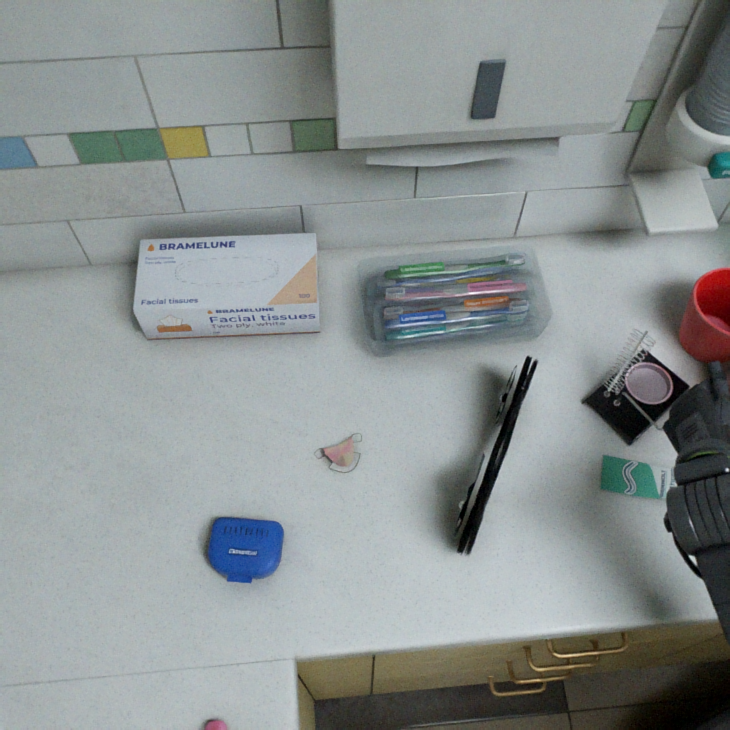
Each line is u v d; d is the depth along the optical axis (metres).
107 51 0.786
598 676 1.655
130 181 0.954
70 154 0.905
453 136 0.791
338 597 0.885
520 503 0.940
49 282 1.083
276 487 0.946
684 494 0.725
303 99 0.864
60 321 1.053
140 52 0.791
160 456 0.963
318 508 0.934
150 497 0.938
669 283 1.094
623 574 0.901
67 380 1.011
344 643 0.862
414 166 0.976
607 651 0.965
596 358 1.036
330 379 1.016
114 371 1.018
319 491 0.944
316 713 1.614
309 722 1.352
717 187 1.069
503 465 0.963
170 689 0.837
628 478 0.954
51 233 1.026
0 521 0.922
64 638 0.861
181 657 0.853
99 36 0.770
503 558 0.908
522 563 0.906
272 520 0.926
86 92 0.829
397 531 0.922
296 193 1.001
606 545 0.917
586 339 1.050
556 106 0.760
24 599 0.880
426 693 1.635
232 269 1.006
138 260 1.011
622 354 0.941
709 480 0.723
